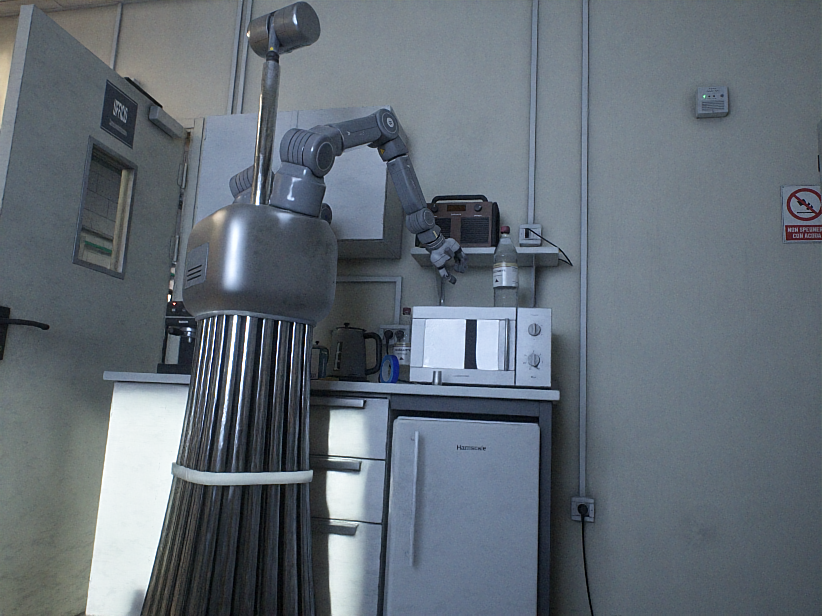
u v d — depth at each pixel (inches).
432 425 67.74
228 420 59.22
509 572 68.18
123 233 100.03
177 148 114.00
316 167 63.80
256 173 68.56
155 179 107.54
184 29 121.94
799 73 95.52
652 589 88.27
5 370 77.54
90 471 92.99
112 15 126.39
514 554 68.64
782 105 95.29
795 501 86.24
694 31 100.10
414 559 65.16
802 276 90.74
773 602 84.84
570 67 103.61
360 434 77.85
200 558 56.21
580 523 91.73
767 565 85.71
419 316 82.53
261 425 60.78
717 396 90.56
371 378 101.06
